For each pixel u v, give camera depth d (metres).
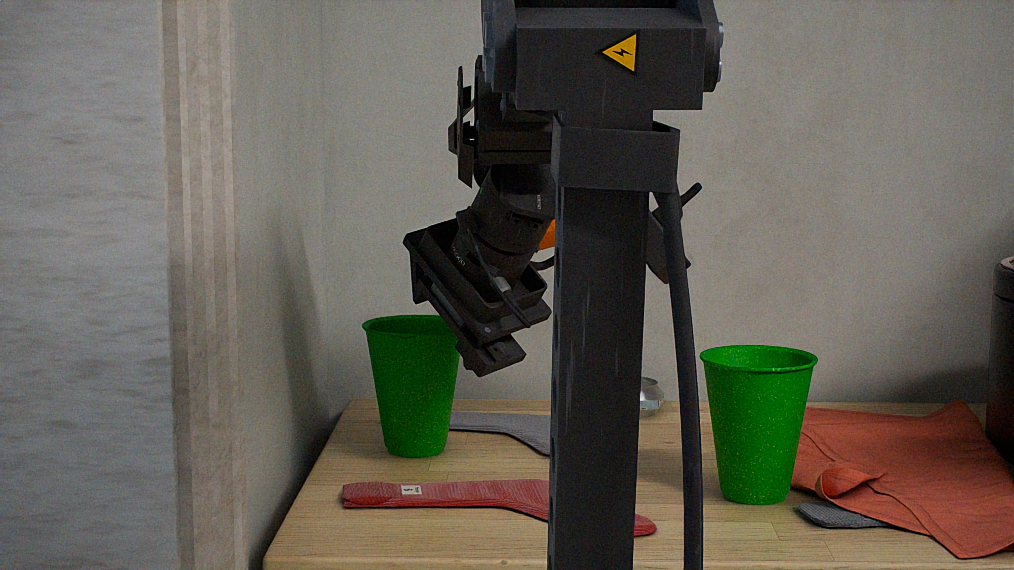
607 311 0.589
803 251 1.429
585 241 0.579
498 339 1.142
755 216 1.425
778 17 1.396
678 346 0.578
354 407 1.407
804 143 1.413
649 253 1.180
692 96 0.562
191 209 0.845
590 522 0.619
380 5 1.404
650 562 0.995
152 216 0.834
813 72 1.403
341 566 1.001
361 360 1.457
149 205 0.833
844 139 1.412
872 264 1.429
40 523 0.863
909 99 1.404
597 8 0.592
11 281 0.842
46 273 0.840
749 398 1.088
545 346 1.450
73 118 0.826
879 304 1.435
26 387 0.851
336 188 1.432
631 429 0.606
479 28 1.405
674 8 0.594
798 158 1.416
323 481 1.171
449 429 1.324
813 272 1.432
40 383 0.850
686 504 0.595
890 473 1.184
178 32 0.825
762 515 1.089
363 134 1.423
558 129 0.571
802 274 1.433
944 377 1.444
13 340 0.847
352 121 1.422
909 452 1.247
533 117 0.973
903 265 1.429
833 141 1.412
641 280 0.585
